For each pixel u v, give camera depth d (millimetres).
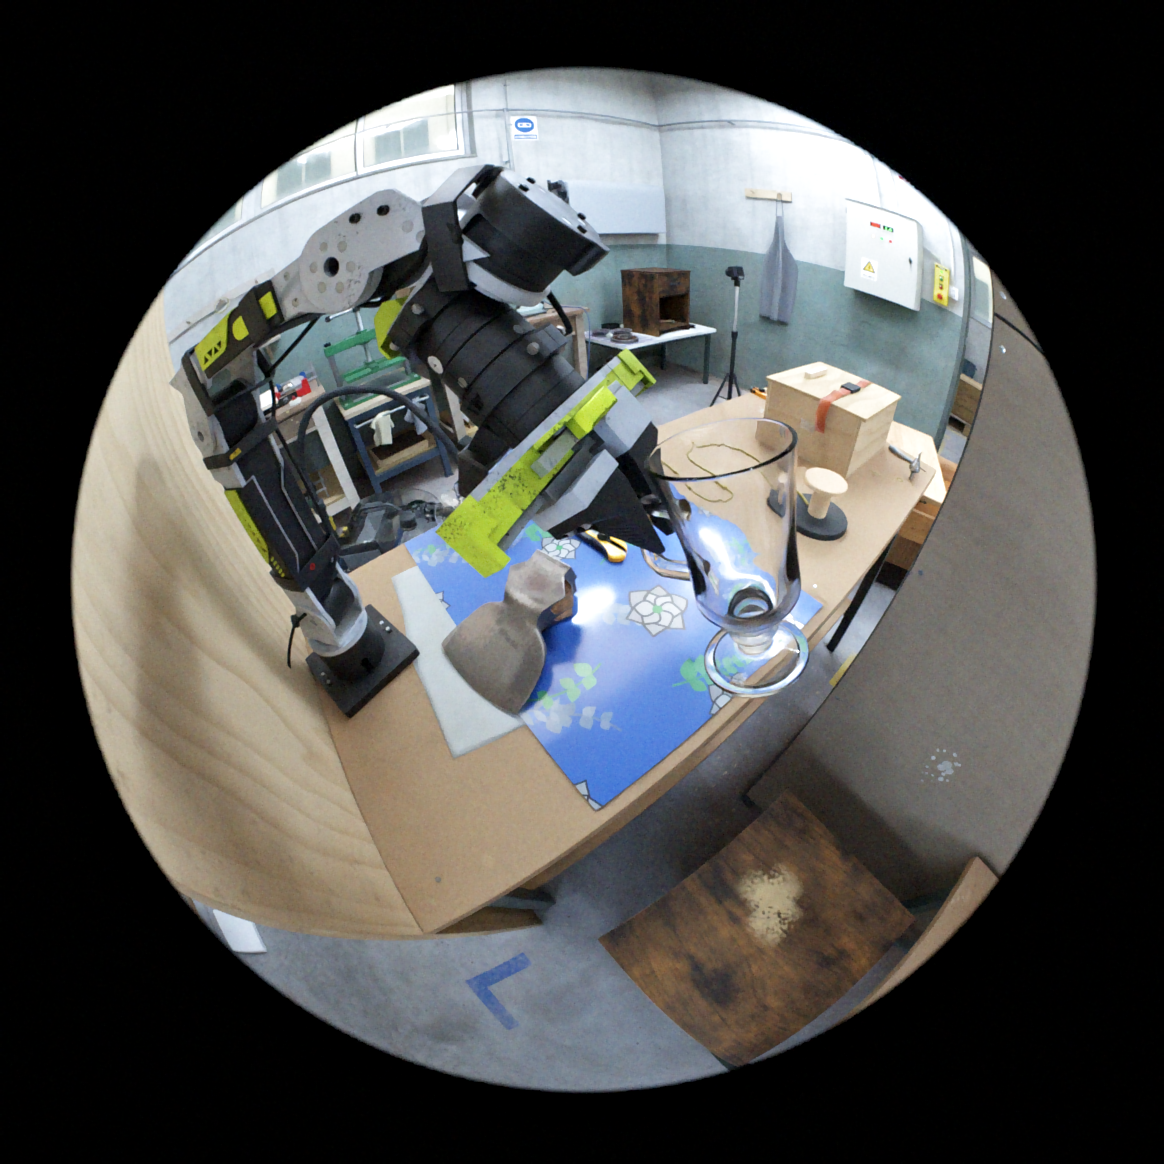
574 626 585
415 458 2268
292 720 383
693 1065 476
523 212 128
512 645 530
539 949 826
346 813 370
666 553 673
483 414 200
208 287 1195
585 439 231
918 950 278
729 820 1050
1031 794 265
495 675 521
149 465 233
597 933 855
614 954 457
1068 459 163
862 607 1535
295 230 1366
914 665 449
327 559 426
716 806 1086
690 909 498
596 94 1531
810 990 345
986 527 297
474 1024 633
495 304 183
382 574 695
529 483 197
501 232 136
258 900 139
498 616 554
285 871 193
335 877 252
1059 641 229
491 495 184
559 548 700
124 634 143
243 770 227
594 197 2171
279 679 409
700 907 498
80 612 89
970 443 278
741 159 1805
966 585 344
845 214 1587
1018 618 286
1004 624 307
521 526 195
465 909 334
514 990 731
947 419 1920
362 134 1107
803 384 805
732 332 2344
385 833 391
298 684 466
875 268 1605
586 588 633
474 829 399
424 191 1678
